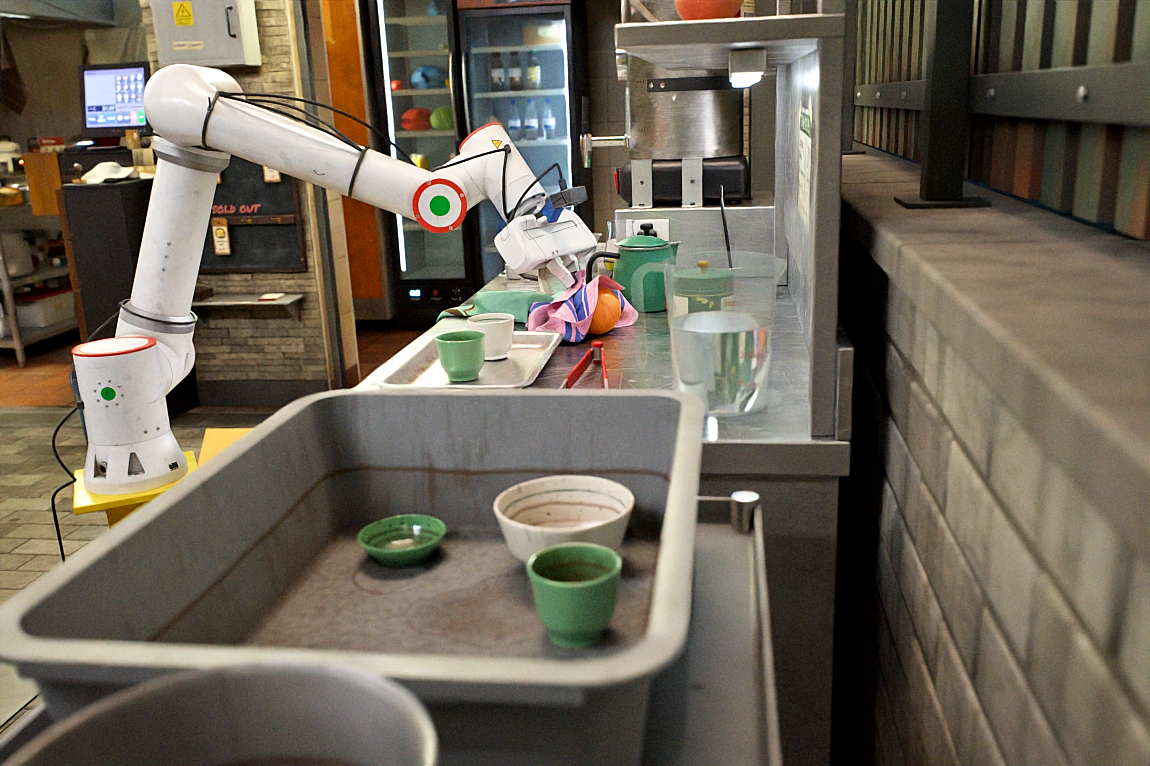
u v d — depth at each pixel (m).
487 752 0.485
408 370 1.334
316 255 4.185
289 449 0.842
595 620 0.696
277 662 0.433
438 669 0.459
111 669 0.477
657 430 0.873
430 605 0.779
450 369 1.298
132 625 0.614
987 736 0.653
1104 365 0.468
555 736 0.475
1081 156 0.789
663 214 1.970
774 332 1.516
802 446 1.039
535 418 0.890
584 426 0.885
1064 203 0.840
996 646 0.633
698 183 1.970
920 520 0.876
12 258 5.238
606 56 5.705
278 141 1.412
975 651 0.693
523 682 0.447
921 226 0.965
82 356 1.450
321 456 0.897
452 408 0.900
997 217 1.008
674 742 0.609
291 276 4.189
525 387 1.276
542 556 0.732
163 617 0.645
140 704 0.413
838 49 0.943
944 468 0.778
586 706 0.466
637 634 0.724
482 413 0.897
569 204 1.510
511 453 0.898
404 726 0.399
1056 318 0.566
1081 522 0.475
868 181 1.466
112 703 0.408
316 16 4.187
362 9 5.234
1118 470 0.376
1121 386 0.435
